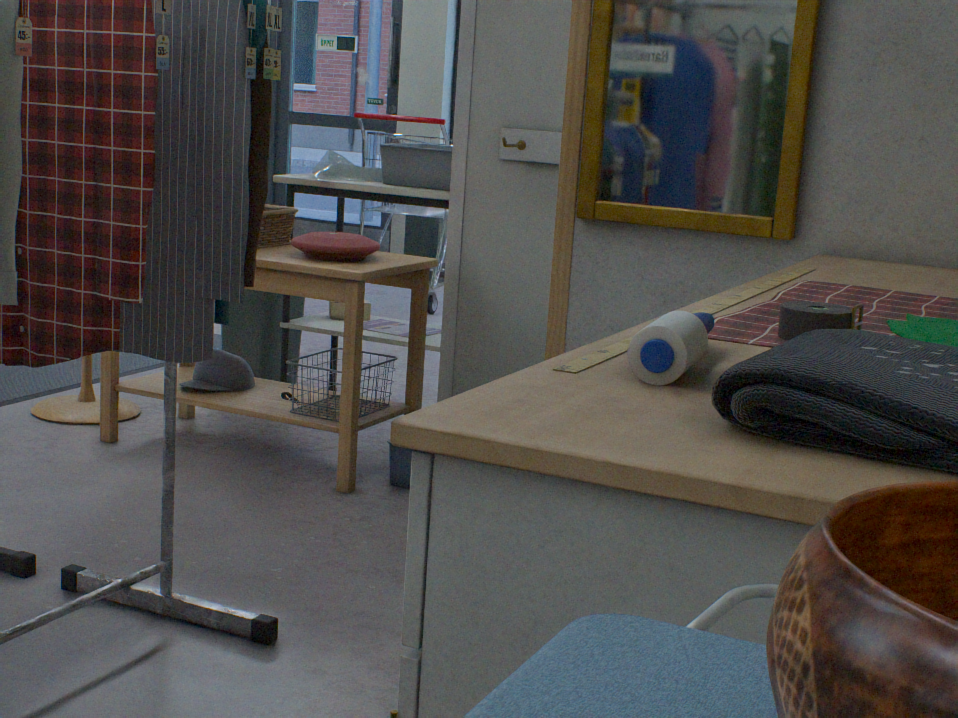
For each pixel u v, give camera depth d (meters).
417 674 1.007
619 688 0.550
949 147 2.207
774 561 0.872
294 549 3.257
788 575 0.191
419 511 0.984
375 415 3.895
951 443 0.922
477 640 0.977
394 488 3.807
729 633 0.893
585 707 0.531
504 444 0.930
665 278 2.449
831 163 2.292
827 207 2.306
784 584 0.190
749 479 0.872
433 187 4.321
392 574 3.134
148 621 2.773
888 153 2.249
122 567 3.064
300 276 3.699
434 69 7.983
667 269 2.444
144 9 2.088
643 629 0.613
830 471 0.905
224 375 4.061
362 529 3.437
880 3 2.219
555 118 3.830
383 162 4.379
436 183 4.313
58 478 3.690
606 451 0.918
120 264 2.173
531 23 3.818
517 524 0.949
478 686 0.983
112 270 2.183
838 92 2.269
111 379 4.035
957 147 2.202
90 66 2.152
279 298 4.698
